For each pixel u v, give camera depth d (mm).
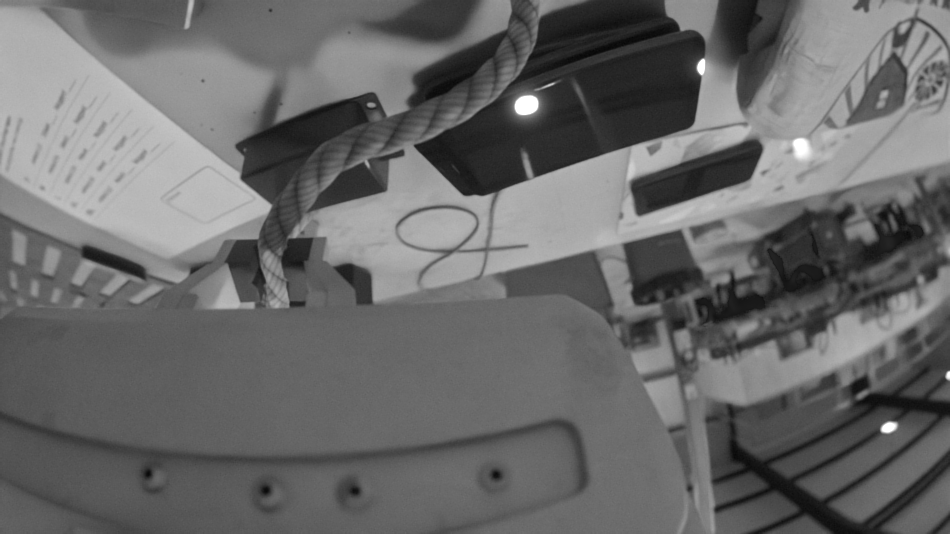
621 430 60
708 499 1852
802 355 5252
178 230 247
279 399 52
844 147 239
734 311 3192
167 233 246
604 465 53
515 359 72
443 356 69
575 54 140
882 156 242
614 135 169
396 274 449
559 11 135
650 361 9260
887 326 4317
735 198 351
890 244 1538
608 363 75
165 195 198
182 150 165
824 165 277
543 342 77
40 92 64
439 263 434
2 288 190
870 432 4333
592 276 2555
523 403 63
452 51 154
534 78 134
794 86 101
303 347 62
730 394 6316
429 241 367
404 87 172
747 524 4350
